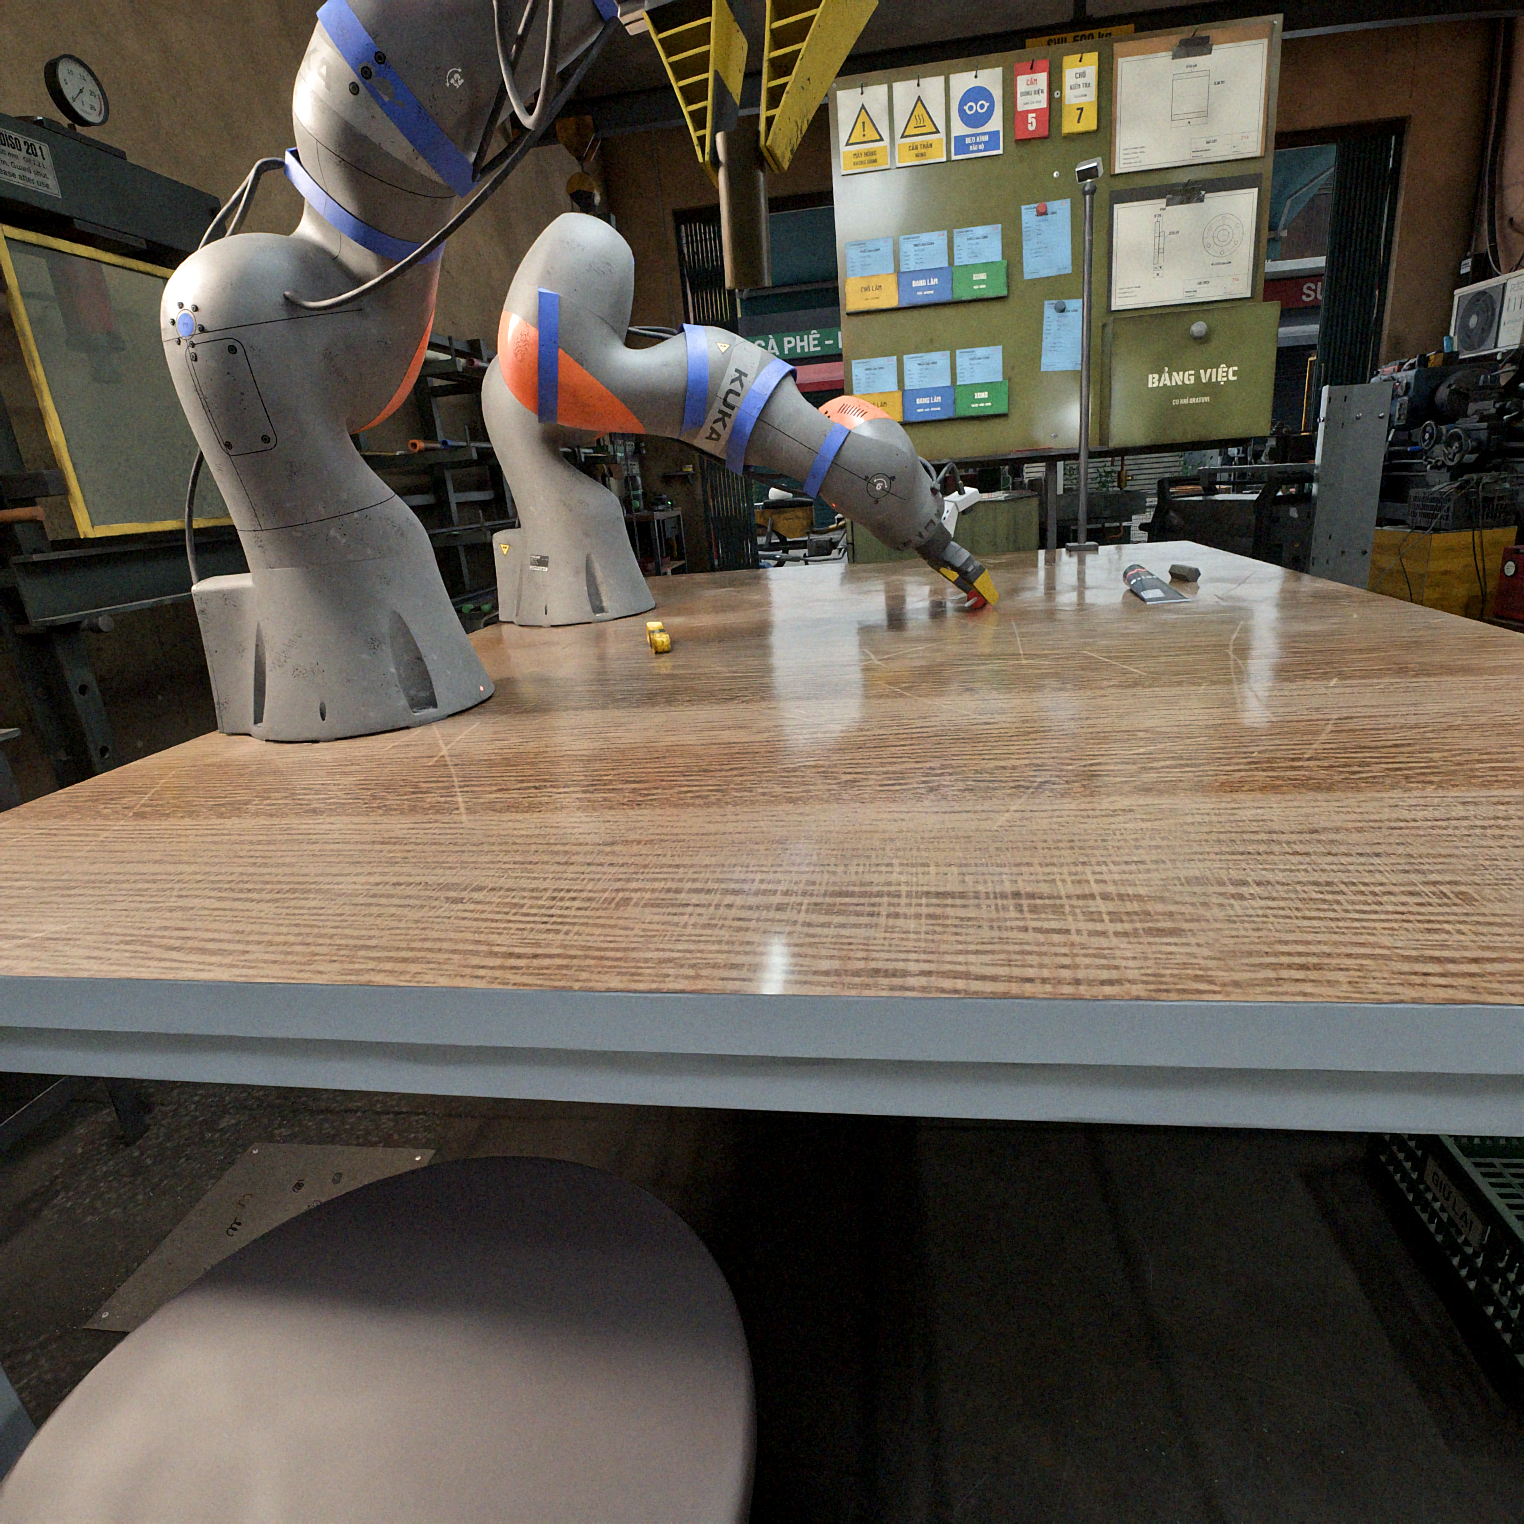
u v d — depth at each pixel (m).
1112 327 1.832
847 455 1.001
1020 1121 1.346
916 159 1.854
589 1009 0.360
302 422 0.732
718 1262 1.147
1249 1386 0.933
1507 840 0.411
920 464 1.091
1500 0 3.721
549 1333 0.354
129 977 0.398
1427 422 4.219
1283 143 5.504
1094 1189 1.207
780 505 8.578
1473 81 5.215
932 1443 0.907
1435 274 5.571
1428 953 0.329
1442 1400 0.898
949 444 2.040
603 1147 1.370
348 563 0.785
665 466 6.602
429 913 0.436
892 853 0.459
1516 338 4.645
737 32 0.318
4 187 1.385
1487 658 0.728
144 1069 0.430
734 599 1.500
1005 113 1.812
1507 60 4.982
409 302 0.779
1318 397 5.959
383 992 0.375
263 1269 0.397
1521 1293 0.894
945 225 1.894
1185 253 1.846
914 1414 0.938
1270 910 0.370
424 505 3.489
